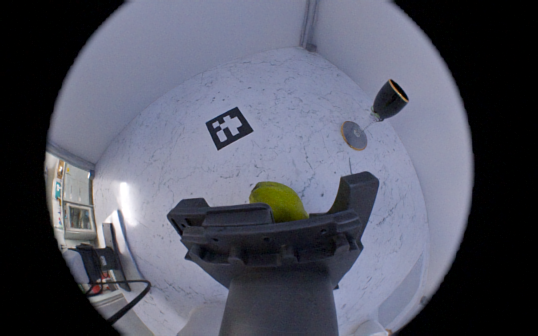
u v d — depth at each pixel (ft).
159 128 0.807
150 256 0.554
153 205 0.651
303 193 0.650
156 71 0.682
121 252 0.509
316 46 0.973
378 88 0.703
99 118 0.536
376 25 0.263
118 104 0.633
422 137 0.472
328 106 0.802
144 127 0.828
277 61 0.970
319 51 1.006
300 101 0.813
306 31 0.838
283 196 0.441
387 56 0.411
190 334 0.202
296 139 0.733
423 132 0.446
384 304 0.320
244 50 0.955
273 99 0.821
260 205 0.177
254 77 0.899
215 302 0.482
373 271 0.474
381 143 0.716
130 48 0.335
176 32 0.482
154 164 0.726
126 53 0.342
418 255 0.399
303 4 0.521
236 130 0.760
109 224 0.539
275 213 0.412
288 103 0.809
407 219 0.540
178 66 0.779
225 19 0.566
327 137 0.733
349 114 0.784
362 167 0.674
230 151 0.725
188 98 0.870
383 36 0.298
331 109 0.794
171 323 0.366
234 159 0.712
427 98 0.278
